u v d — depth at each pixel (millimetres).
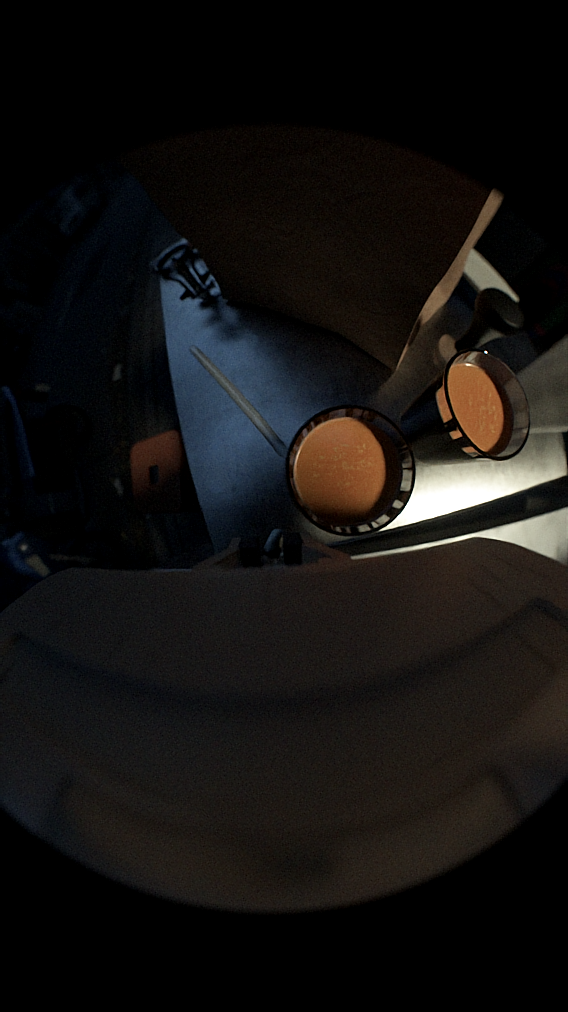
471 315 87
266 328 164
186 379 203
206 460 215
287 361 168
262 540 212
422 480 154
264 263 87
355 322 115
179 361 201
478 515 425
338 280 81
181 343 196
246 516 213
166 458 496
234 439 200
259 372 178
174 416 834
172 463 491
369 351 138
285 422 182
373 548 280
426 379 131
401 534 495
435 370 125
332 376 159
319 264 73
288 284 103
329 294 97
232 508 216
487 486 130
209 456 213
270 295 131
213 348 186
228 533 223
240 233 59
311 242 54
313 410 172
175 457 484
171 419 842
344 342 147
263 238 61
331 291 93
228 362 185
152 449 506
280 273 93
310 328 152
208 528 230
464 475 138
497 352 89
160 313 746
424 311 98
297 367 167
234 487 210
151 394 855
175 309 187
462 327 98
